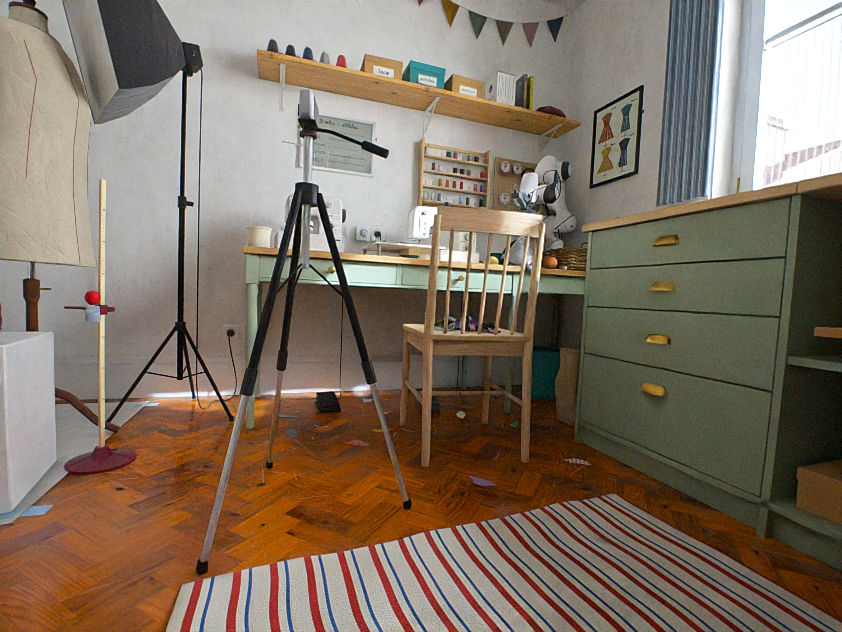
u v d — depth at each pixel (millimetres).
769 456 1007
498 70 2379
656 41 2108
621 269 1469
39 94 1269
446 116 2482
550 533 994
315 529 984
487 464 1420
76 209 1428
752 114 1767
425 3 2385
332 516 1045
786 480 1021
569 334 2720
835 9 1494
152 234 2021
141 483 1165
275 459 1381
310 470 1310
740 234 1084
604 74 2455
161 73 1511
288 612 714
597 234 1584
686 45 1860
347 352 2393
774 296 1005
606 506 1132
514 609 743
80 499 1059
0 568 784
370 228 2348
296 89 2189
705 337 1171
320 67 1993
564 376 1916
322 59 2052
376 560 860
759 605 769
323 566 833
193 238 2083
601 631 699
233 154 2113
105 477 1188
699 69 1798
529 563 878
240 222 2150
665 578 844
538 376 2363
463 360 2555
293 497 1132
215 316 2145
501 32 2539
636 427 1393
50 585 750
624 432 1441
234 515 1027
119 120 1936
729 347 1106
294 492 1161
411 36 2373
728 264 1113
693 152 1823
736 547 973
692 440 1201
